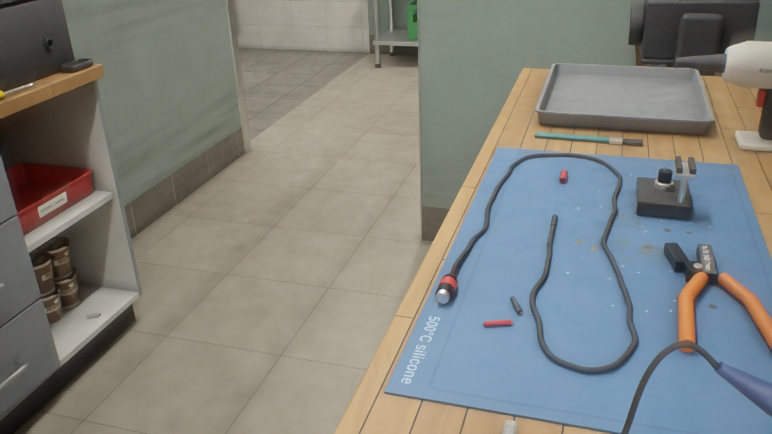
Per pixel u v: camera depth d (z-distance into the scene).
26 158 2.175
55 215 1.987
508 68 2.423
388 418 0.632
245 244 2.825
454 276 0.811
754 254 0.868
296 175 3.453
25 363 1.769
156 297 2.489
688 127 1.250
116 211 2.161
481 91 2.485
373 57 5.581
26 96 1.720
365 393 0.664
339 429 0.622
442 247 0.914
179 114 3.136
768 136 1.181
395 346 0.727
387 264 2.647
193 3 3.155
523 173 1.119
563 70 1.618
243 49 5.980
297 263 2.675
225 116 3.519
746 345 0.707
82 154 2.104
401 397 0.657
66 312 2.185
